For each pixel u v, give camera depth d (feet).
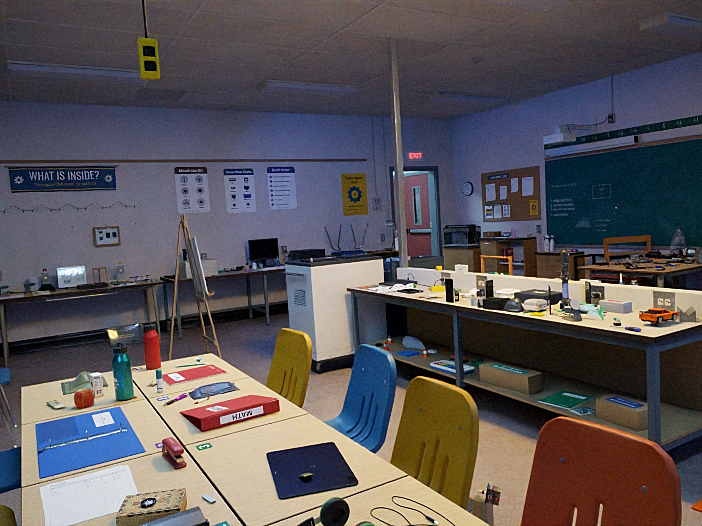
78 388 8.144
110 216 23.325
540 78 23.113
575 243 25.770
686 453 9.988
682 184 21.394
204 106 24.474
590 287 10.690
